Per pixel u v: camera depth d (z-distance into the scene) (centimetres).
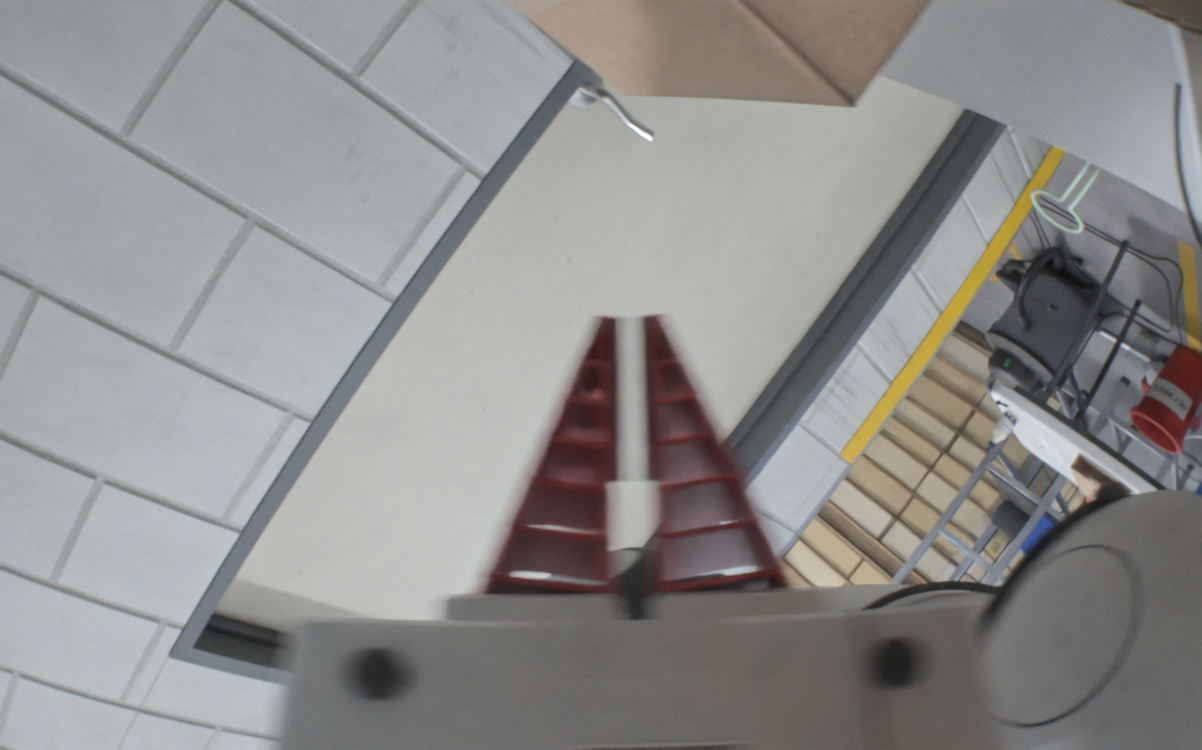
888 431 545.5
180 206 95.6
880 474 538.4
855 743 8.6
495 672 9.5
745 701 9.1
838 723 8.8
